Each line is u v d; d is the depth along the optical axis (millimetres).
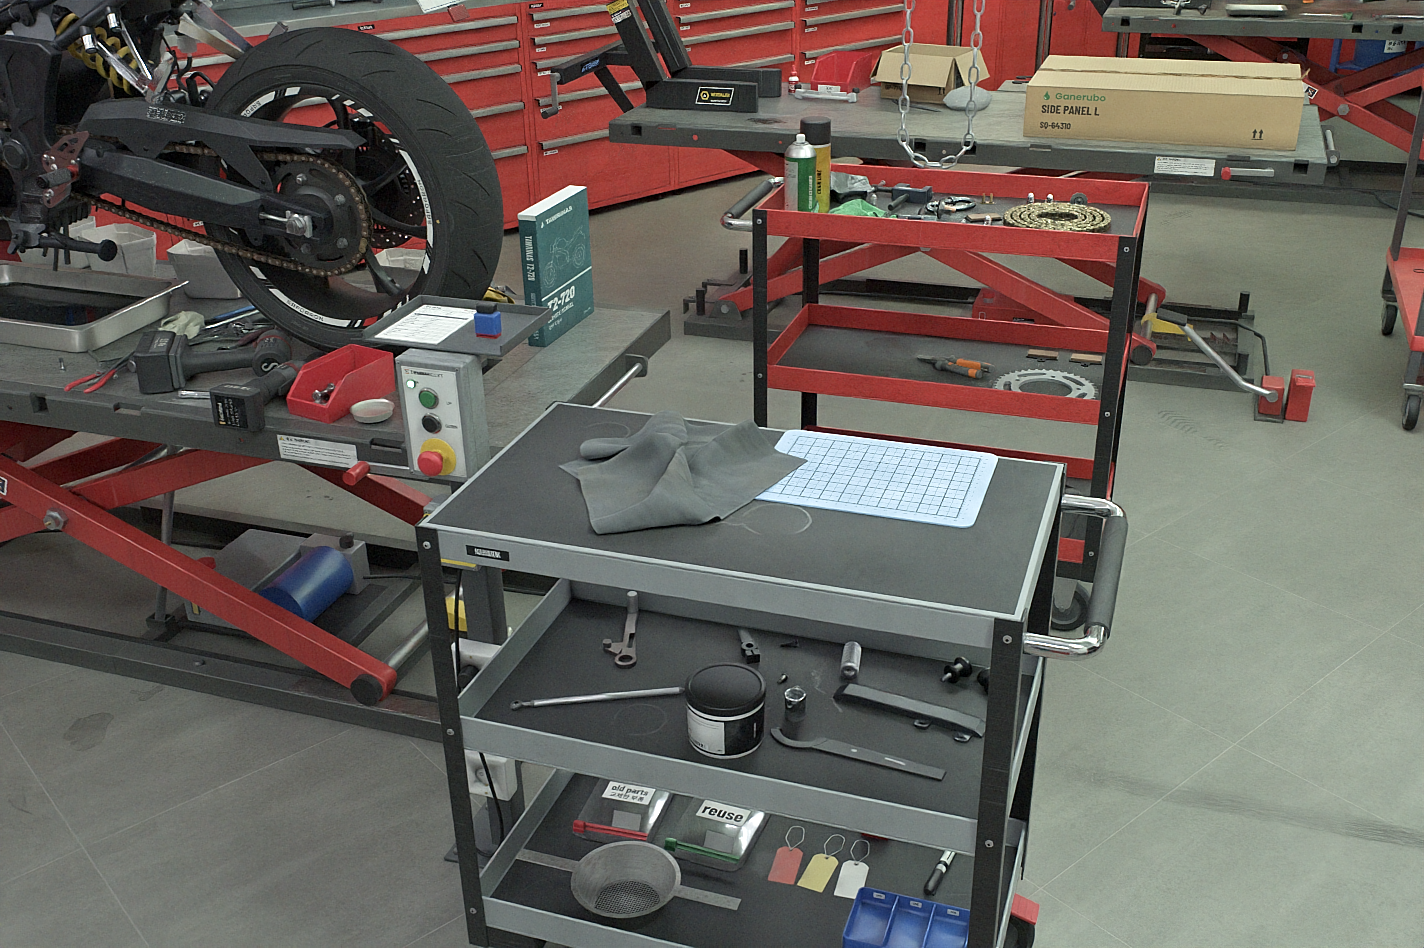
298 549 3217
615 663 2074
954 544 1688
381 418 2459
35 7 2548
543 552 1716
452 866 2453
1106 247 2659
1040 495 1799
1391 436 3953
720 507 1783
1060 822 2523
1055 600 3049
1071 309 4343
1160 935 2272
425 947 2283
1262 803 2557
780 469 1873
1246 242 5615
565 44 5755
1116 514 1820
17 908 2383
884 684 2018
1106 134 4092
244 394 2421
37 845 2526
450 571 3338
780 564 1654
